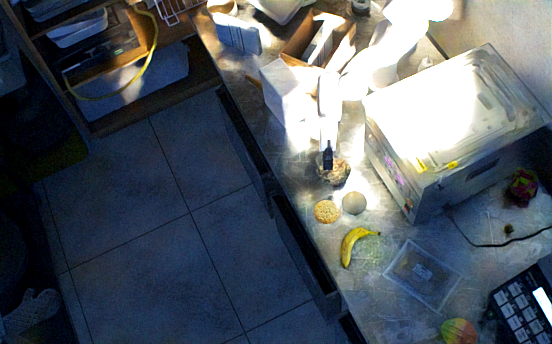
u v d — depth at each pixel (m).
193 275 2.737
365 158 2.142
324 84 1.793
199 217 2.873
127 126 3.158
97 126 3.046
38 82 2.860
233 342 2.575
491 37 2.119
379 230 2.009
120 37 2.794
